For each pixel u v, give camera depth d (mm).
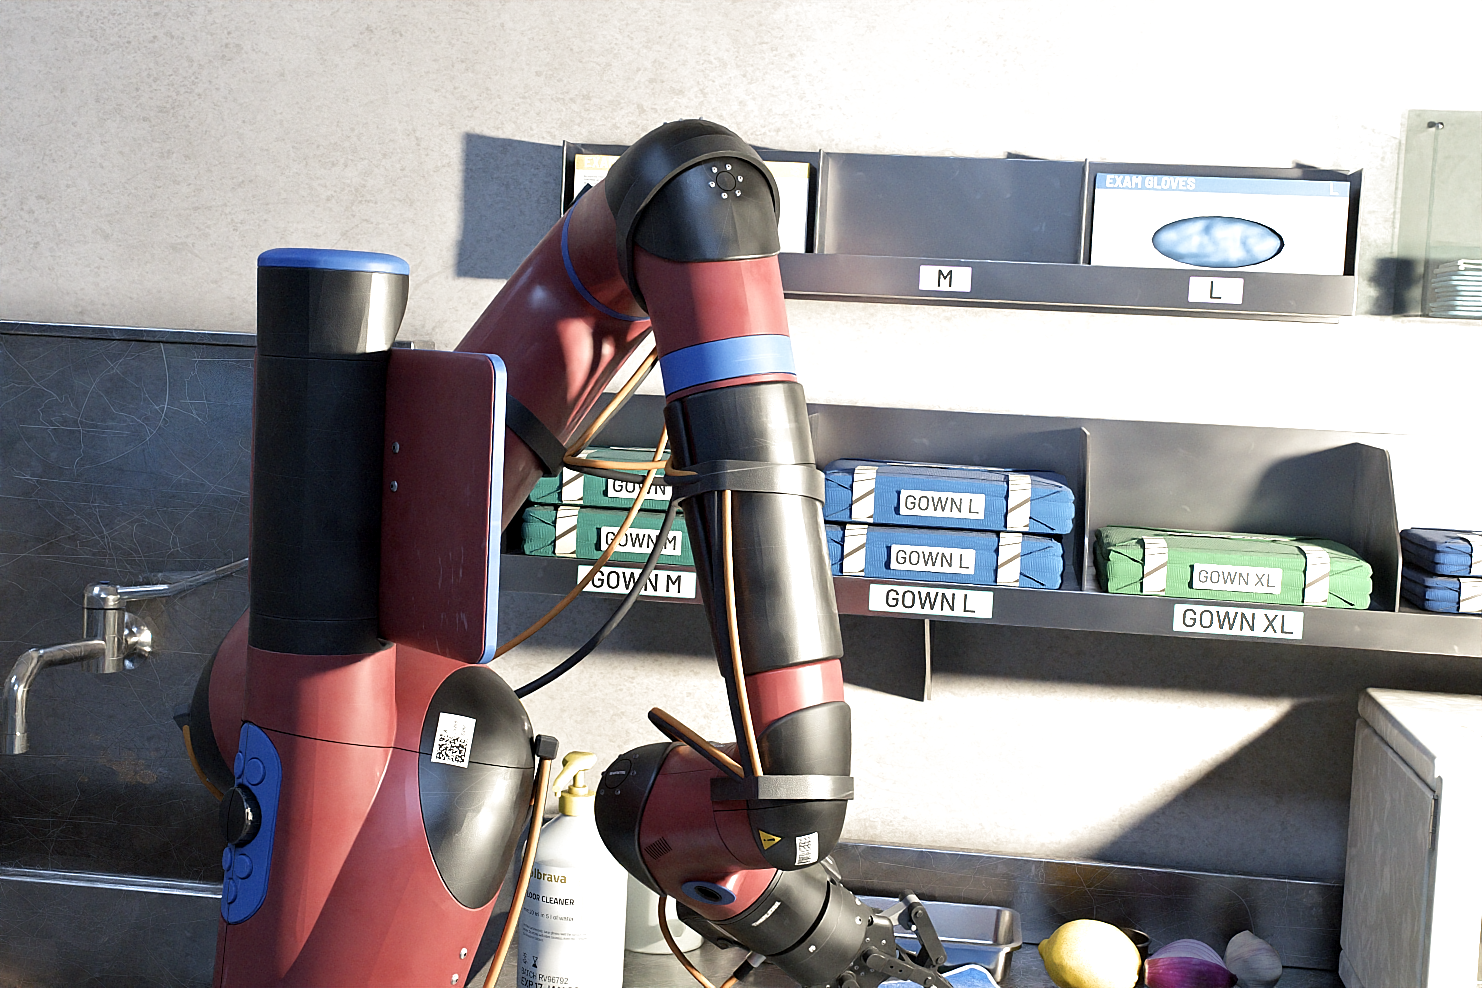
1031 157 1937
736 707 1199
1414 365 1902
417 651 1138
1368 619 1669
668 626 2023
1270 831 1953
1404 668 1924
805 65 1961
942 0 1938
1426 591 1706
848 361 1977
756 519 1214
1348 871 1843
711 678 2021
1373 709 1768
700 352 1228
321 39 2028
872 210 1952
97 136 2069
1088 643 1965
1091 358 1943
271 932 1039
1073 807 1979
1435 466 1894
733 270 1231
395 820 1056
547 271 1376
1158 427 1928
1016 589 1708
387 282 1039
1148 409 1939
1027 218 1931
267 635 1044
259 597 1049
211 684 1221
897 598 1723
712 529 1205
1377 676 1928
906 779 2000
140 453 2004
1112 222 1850
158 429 1999
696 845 1264
